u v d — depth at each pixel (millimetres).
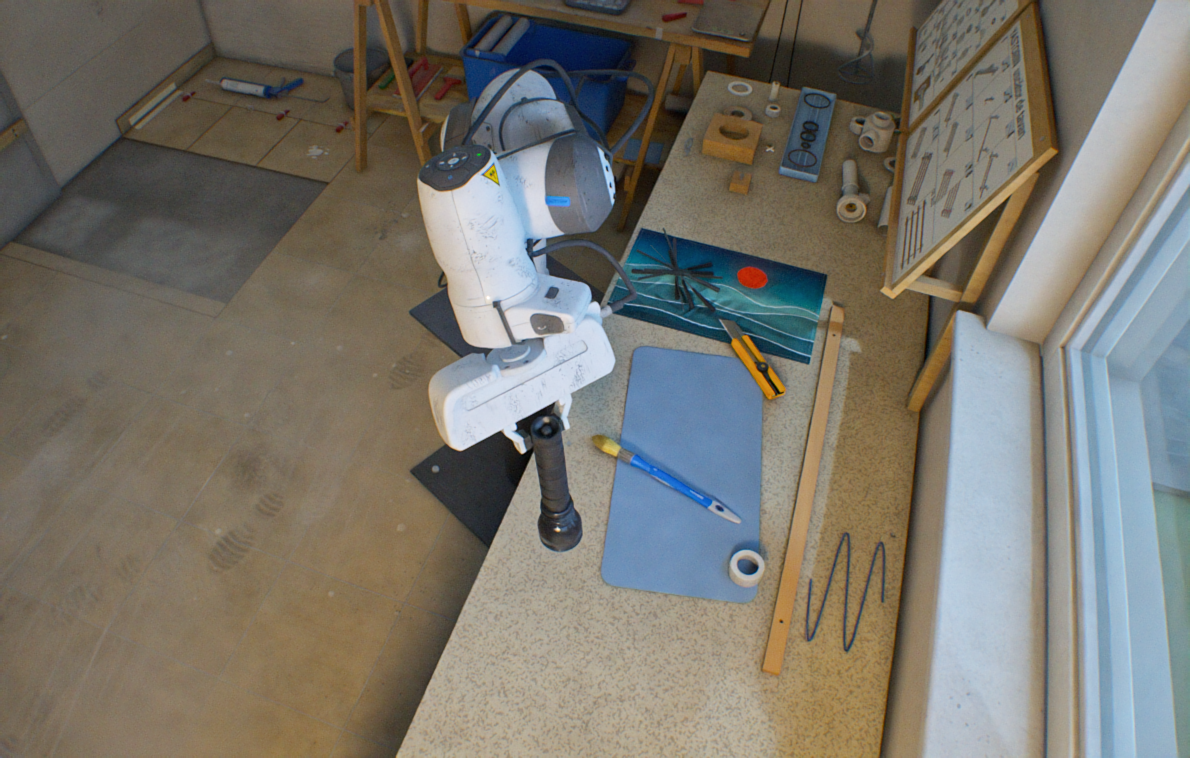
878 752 1105
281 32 3462
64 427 2328
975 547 984
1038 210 1095
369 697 1887
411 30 3268
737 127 1989
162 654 1921
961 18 1604
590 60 2935
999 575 960
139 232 2893
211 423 2362
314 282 2743
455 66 3147
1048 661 886
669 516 1333
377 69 3236
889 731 1127
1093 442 1022
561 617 1221
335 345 2571
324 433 2358
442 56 3318
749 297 1659
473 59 2748
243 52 3604
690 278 1687
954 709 856
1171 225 1002
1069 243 1072
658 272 1673
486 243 764
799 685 1165
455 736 1102
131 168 3131
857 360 1566
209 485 2230
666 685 1160
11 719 1793
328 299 2695
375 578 2082
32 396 2394
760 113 2088
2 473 2217
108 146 3206
